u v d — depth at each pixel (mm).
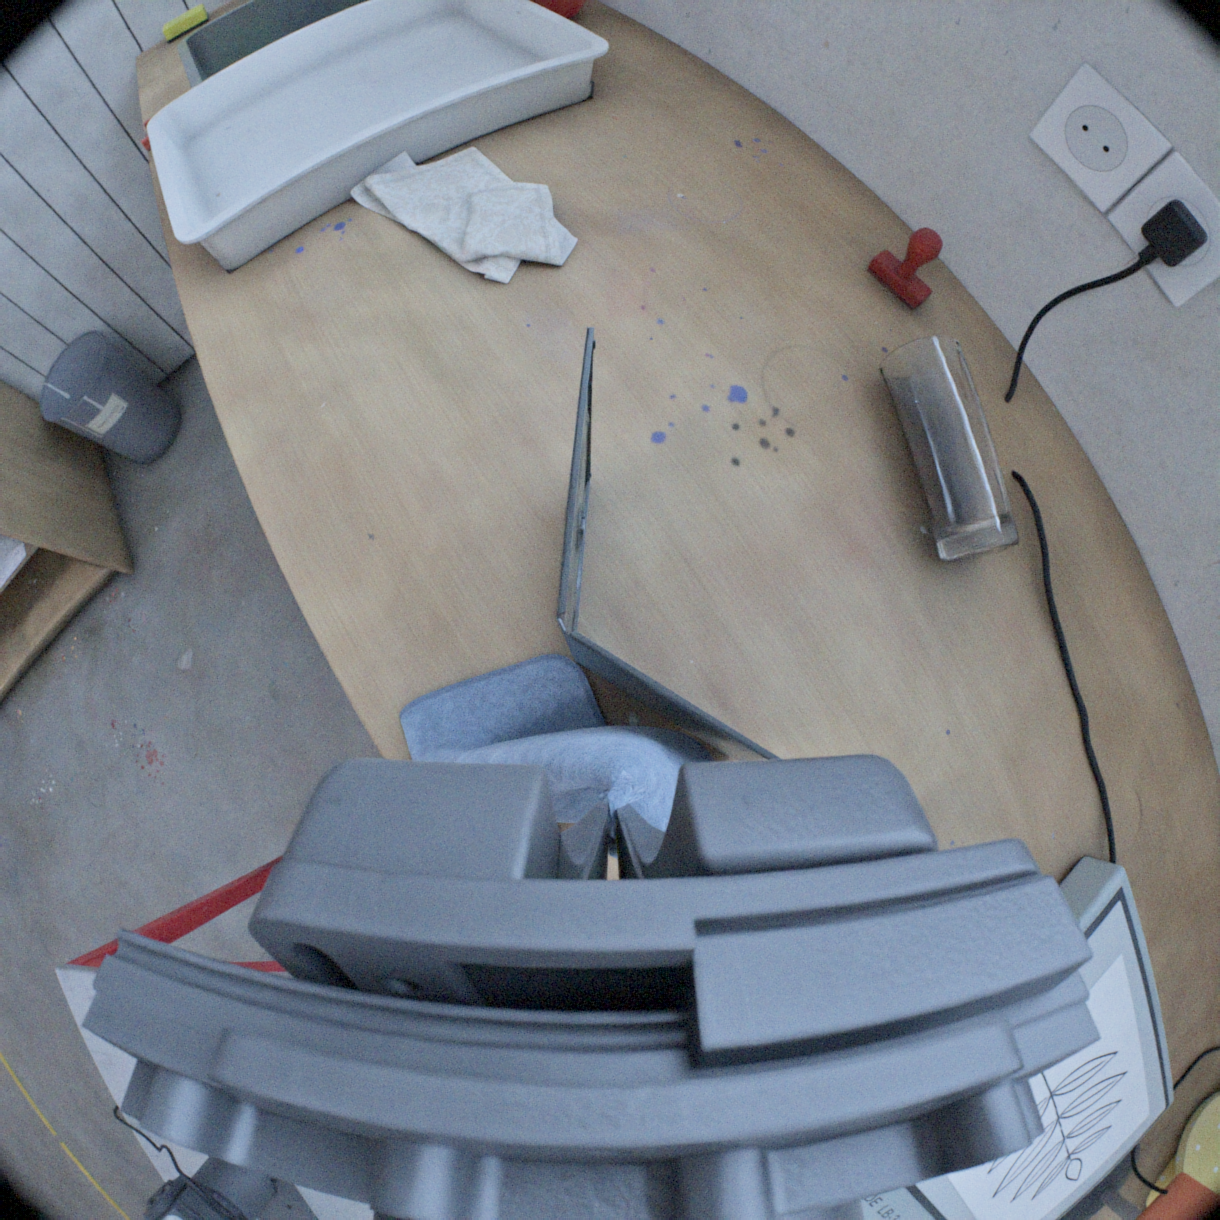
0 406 760
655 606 336
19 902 1001
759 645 337
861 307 377
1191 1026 313
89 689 1127
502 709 318
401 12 374
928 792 331
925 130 310
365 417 341
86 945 1017
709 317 365
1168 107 133
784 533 347
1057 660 350
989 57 212
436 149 367
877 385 367
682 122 398
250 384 339
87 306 859
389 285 355
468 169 373
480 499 338
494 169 374
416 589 328
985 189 308
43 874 1031
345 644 321
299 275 353
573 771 163
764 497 349
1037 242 302
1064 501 369
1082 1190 234
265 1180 242
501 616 329
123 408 989
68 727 1106
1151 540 357
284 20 510
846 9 262
